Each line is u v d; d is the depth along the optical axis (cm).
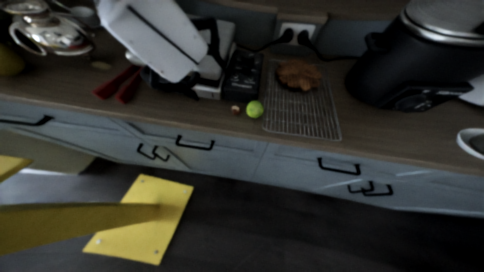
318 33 55.8
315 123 43.3
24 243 49.3
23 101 42.2
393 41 37.5
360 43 57.5
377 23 52.6
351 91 48.7
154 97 44.4
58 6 61.4
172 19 20.2
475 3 32.4
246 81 40.3
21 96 41.1
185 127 41.6
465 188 53.4
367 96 45.2
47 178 115.4
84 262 94.3
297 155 52.9
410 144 41.5
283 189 119.1
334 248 102.8
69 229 57.5
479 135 40.8
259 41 60.7
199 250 97.1
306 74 49.9
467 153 41.0
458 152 41.0
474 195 57.1
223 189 116.1
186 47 23.0
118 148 79.8
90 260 94.6
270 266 95.6
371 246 105.6
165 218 103.5
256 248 99.2
